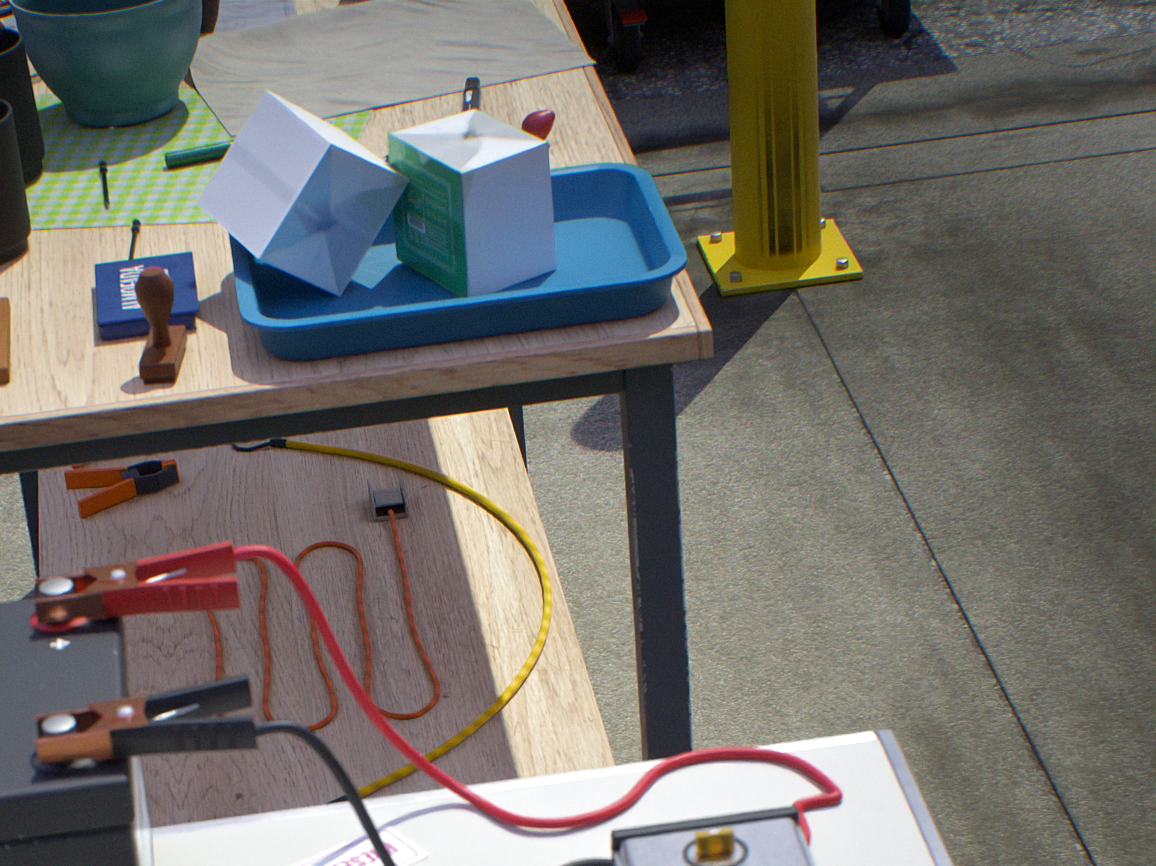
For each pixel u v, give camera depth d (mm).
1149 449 3615
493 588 2968
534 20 2826
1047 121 4462
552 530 3598
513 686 2801
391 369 2251
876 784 1741
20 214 2477
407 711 2798
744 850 1599
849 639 3329
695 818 1731
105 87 2666
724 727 3209
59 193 2596
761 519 3569
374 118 2667
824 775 1742
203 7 2838
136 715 1532
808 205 4073
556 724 2754
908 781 1740
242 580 3031
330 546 3071
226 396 2246
